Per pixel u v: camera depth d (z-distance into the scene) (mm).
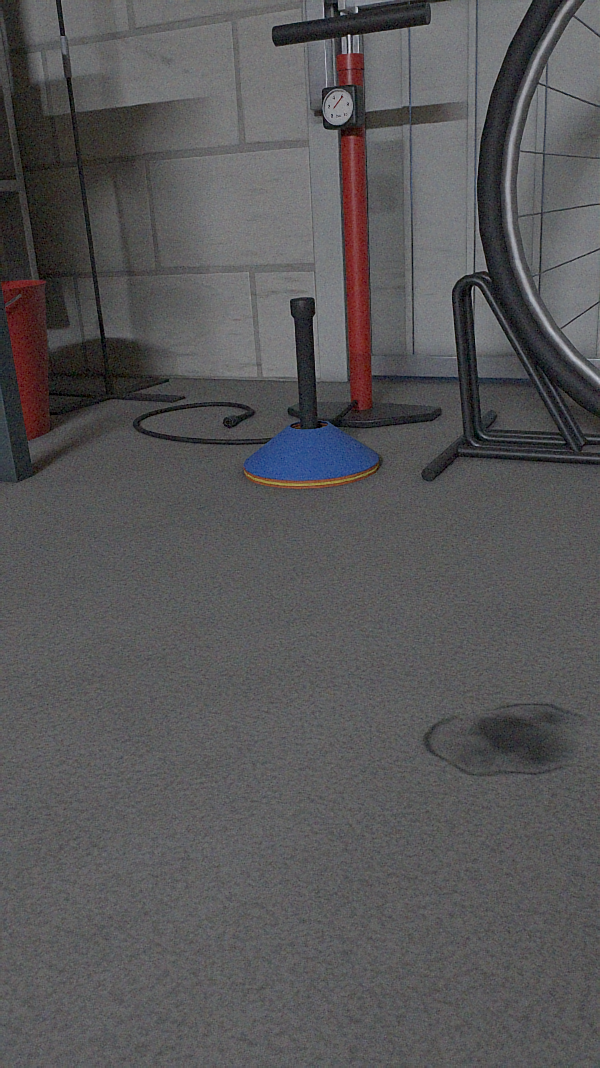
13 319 1374
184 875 473
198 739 595
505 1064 359
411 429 1384
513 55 1055
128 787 549
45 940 435
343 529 969
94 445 1402
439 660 679
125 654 718
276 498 1088
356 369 1453
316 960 414
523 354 1154
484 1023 377
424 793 527
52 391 1848
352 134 1330
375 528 966
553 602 765
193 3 1662
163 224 1844
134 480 1200
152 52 1728
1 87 1728
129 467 1264
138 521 1035
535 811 506
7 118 1746
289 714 618
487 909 438
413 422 1420
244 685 660
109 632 758
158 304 1915
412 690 640
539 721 590
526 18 1039
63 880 474
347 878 464
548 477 1106
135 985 406
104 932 438
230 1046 374
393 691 640
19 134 1915
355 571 855
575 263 1576
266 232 1756
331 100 1291
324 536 952
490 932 424
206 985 404
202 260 1835
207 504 1081
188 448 1350
